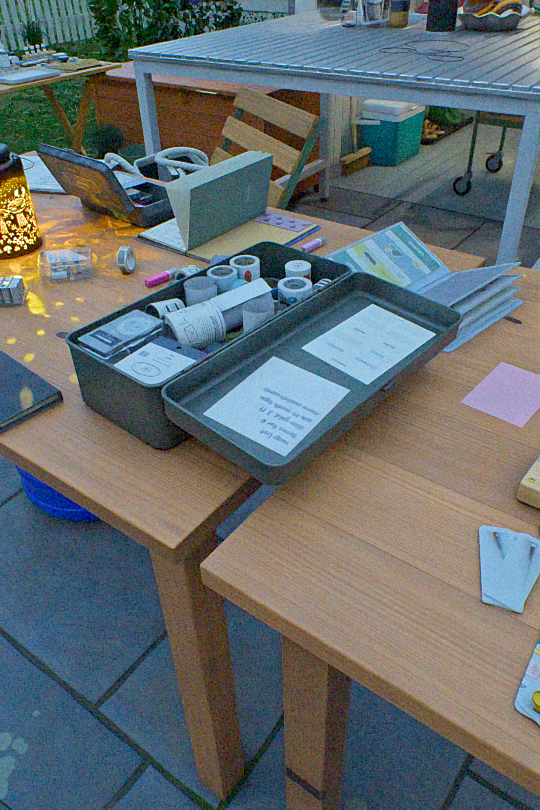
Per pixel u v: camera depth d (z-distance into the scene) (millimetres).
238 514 1614
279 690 1242
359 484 640
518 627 507
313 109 3187
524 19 2187
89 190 1176
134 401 665
